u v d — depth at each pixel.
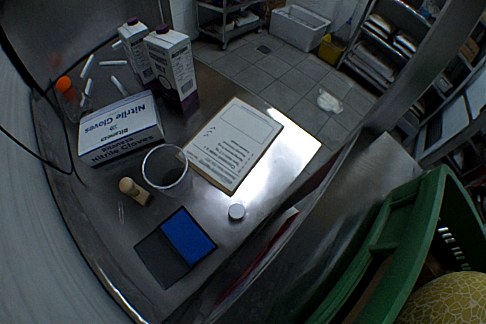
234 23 1.850
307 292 0.147
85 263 0.261
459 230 0.111
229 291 0.503
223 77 0.554
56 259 0.191
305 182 0.432
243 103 0.510
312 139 0.486
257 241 0.594
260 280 0.150
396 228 0.130
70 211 0.300
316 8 1.883
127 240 0.354
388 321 0.063
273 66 1.832
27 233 0.158
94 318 0.167
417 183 0.131
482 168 1.159
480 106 0.650
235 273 0.548
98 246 0.311
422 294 0.083
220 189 0.414
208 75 0.554
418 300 0.081
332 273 0.154
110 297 0.246
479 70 0.681
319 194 0.188
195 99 0.503
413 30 1.232
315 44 2.007
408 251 0.089
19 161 0.227
